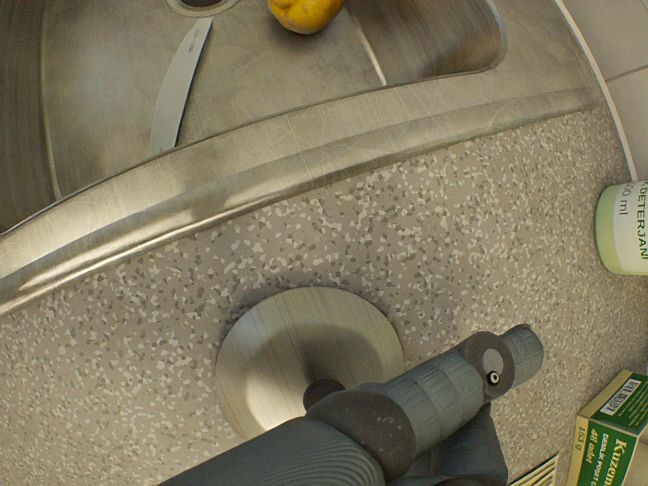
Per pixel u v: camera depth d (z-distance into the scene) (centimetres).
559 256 20.7
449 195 18.7
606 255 20.8
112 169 30.3
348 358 15.8
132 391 15.1
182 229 15.5
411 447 5.7
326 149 17.0
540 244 20.3
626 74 19.7
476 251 19.1
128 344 15.1
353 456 5.0
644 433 19.0
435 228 18.5
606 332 22.3
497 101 19.5
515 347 8.3
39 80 27.3
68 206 14.3
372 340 16.3
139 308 15.3
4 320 13.3
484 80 19.3
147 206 15.2
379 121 17.7
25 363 13.6
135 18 30.3
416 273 18.2
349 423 5.7
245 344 15.2
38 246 13.8
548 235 20.5
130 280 15.2
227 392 15.2
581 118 21.9
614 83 21.6
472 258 19.0
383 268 17.9
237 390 15.0
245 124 16.4
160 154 15.6
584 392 21.8
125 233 14.8
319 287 16.4
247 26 33.2
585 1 19.4
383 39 33.4
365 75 35.9
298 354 15.3
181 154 15.6
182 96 30.7
